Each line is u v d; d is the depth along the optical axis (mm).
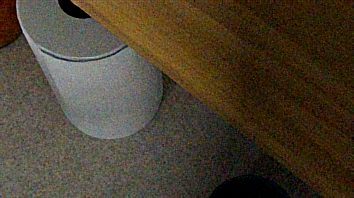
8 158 747
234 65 373
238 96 366
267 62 369
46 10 554
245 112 362
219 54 378
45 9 554
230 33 381
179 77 385
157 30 392
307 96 357
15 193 730
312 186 355
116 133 707
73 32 541
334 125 348
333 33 366
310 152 346
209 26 385
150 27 393
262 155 684
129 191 702
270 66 368
